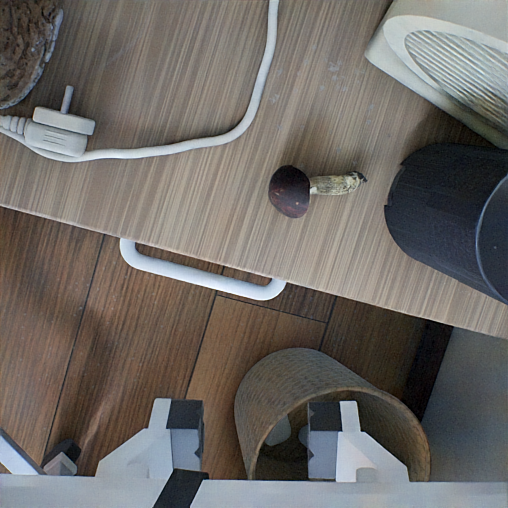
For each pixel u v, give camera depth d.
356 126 0.577
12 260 1.331
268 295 0.694
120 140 0.547
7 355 1.355
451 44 0.449
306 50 0.561
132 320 1.386
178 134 0.554
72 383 1.385
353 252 0.592
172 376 1.416
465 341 1.365
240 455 1.465
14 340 1.353
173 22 0.541
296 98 0.565
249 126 0.563
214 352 1.423
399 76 0.560
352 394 1.464
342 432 0.240
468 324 0.620
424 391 1.434
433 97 0.566
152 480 0.209
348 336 1.466
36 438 1.388
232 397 1.444
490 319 0.623
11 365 1.359
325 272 0.591
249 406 1.309
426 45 0.478
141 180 0.555
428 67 0.522
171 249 0.567
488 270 0.452
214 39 0.548
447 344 1.418
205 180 0.563
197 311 1.405
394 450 1.307
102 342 1.383
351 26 0.564
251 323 1.427
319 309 1.447
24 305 1.347
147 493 0.204
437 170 0.523
